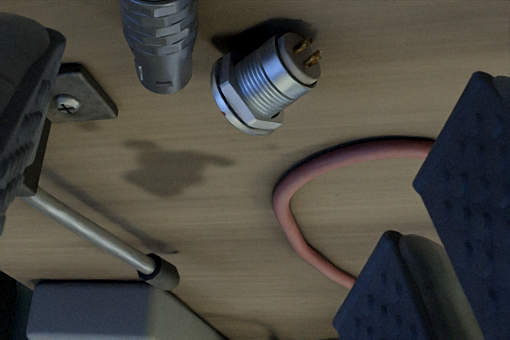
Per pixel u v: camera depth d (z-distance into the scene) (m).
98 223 0.273
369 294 0.106
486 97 0.090
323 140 0.204
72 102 0.186
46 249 0.305
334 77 0.176
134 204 0.255
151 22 0.137
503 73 0.169
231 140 0.208
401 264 0.100
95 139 0.214
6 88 0.072
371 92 0.181
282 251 0.284
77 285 0.337
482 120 0.090
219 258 0.297
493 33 0.156
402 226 0.254
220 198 0.244
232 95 0.158
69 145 0.219
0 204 0.069
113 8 0.159
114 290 0.330
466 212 0.087
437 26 0.156
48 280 0.345
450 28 0.156
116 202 0.254
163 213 0.260
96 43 0.171
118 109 0.198
